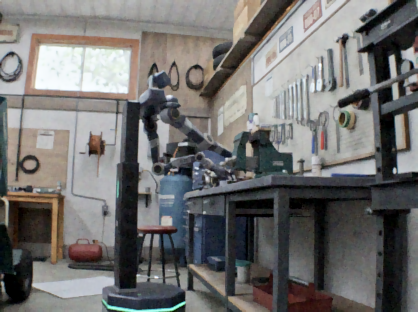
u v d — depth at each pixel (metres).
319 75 2.504
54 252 4.653
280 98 3.173
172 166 2.677
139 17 5.798
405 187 1.249
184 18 5.843
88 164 5.485
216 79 5.168
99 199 5.439
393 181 1.268
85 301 2.875
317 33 2.592
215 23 6.002
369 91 1.047
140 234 5.512
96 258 4.949
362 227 2.039
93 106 5.574
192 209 3.349
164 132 5.792
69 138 5.473
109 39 5.778
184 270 4.660
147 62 5.871
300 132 2.827
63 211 5.246
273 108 3.375
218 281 2.662
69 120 5.506
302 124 2.799
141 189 5.604
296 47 2.920
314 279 2.367
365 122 2.024
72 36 5.657
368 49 1.481
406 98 1.277
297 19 2.977
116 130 5.573
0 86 5.338
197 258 3.965
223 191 2.237
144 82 5.818
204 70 5.747
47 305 2.652
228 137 4.869
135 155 2.382
